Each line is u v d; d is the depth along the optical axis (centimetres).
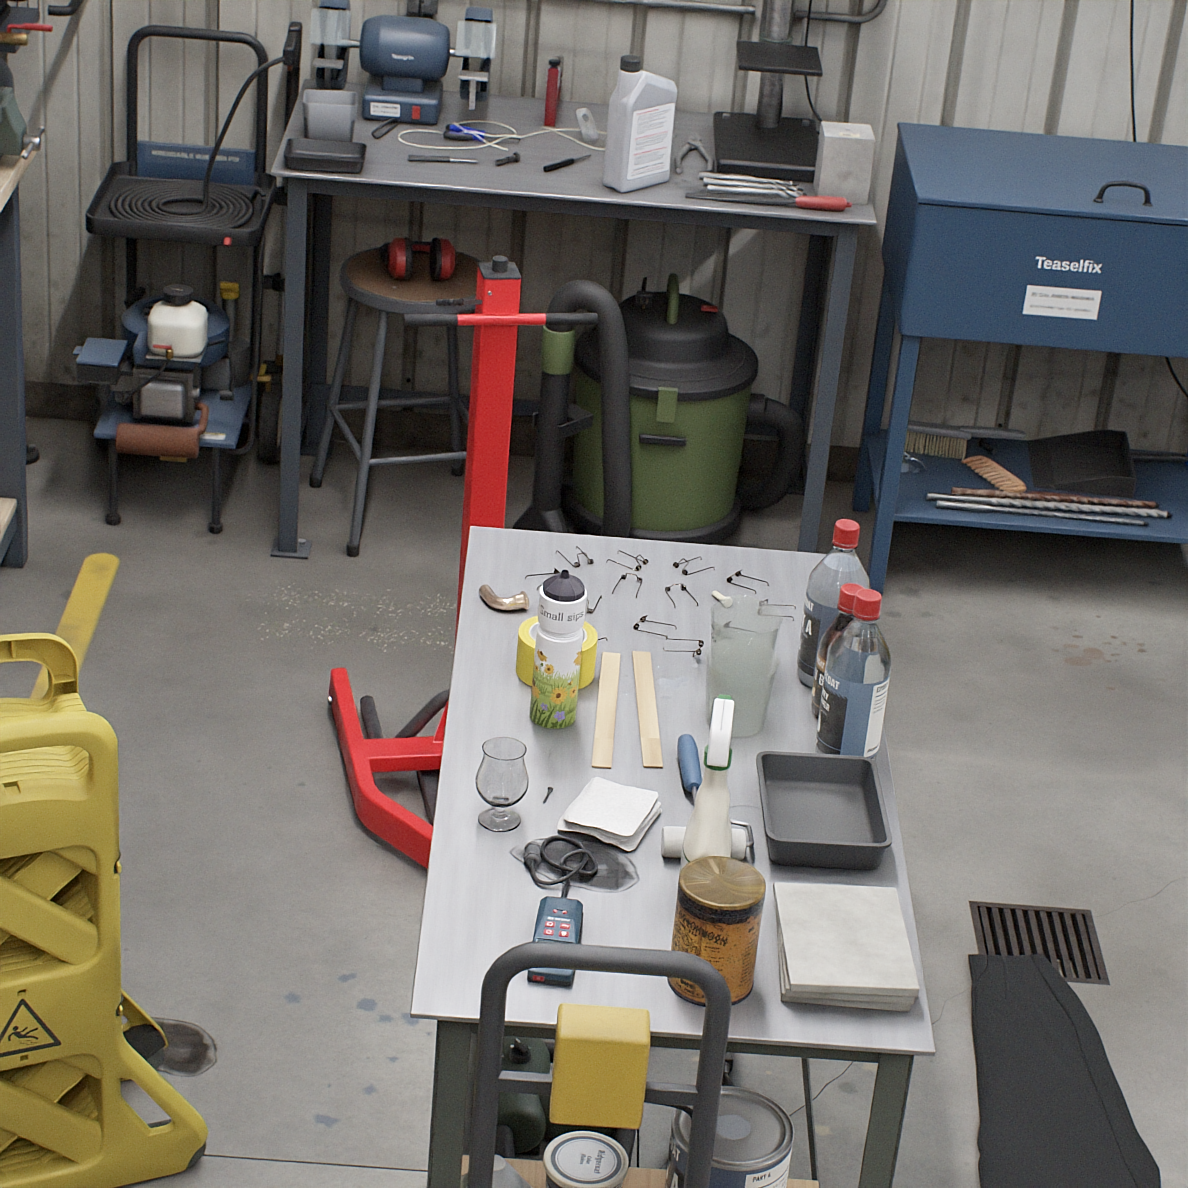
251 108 571.1
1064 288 528.4
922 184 525.8
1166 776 508.4
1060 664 543.9
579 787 338.7
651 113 516.6
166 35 557.7
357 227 583.6
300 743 493.0
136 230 540.2
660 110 518.1
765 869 325.9
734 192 524.2
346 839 466.5
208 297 593.8
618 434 535.0
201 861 456.9
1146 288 528.3
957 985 443.5
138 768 481.0
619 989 302.0
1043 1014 436.0
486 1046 280.6
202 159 568.9
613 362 529.5
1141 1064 428.8
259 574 549.3
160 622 528.4
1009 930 459.0
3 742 340.1
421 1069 412.5
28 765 350.9
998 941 455.8
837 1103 413.7
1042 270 526.7
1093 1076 422.7
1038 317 531.5
